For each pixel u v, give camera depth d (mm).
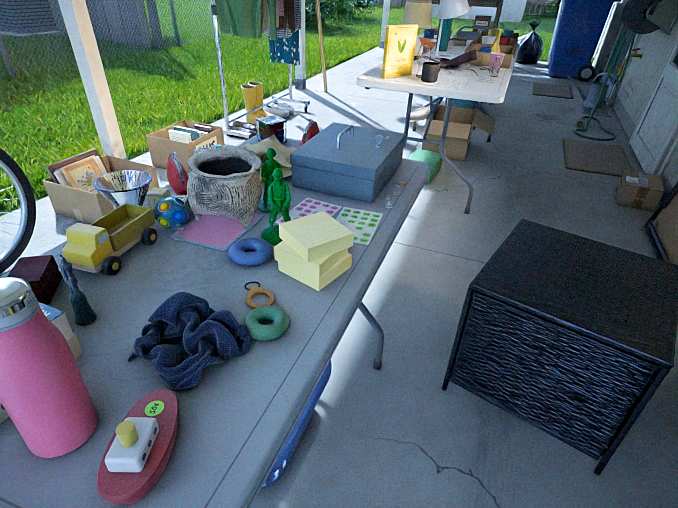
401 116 4323
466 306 1314
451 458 1323
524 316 1211
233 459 519
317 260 769
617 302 1225
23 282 431
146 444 471
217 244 898
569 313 1176
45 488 487
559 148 3696
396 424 1410
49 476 497
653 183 2785
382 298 1940
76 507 471
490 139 3758
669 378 1631
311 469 1276
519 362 1290
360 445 1344
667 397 1558
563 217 2658
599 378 1164
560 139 3894
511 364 1311
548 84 5691
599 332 1119
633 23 3709
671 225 2347
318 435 1366
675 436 1431
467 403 1491
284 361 646
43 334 446
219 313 666
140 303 742
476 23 6886
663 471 1330
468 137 3274
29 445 499
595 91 4737
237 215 919
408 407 1466
